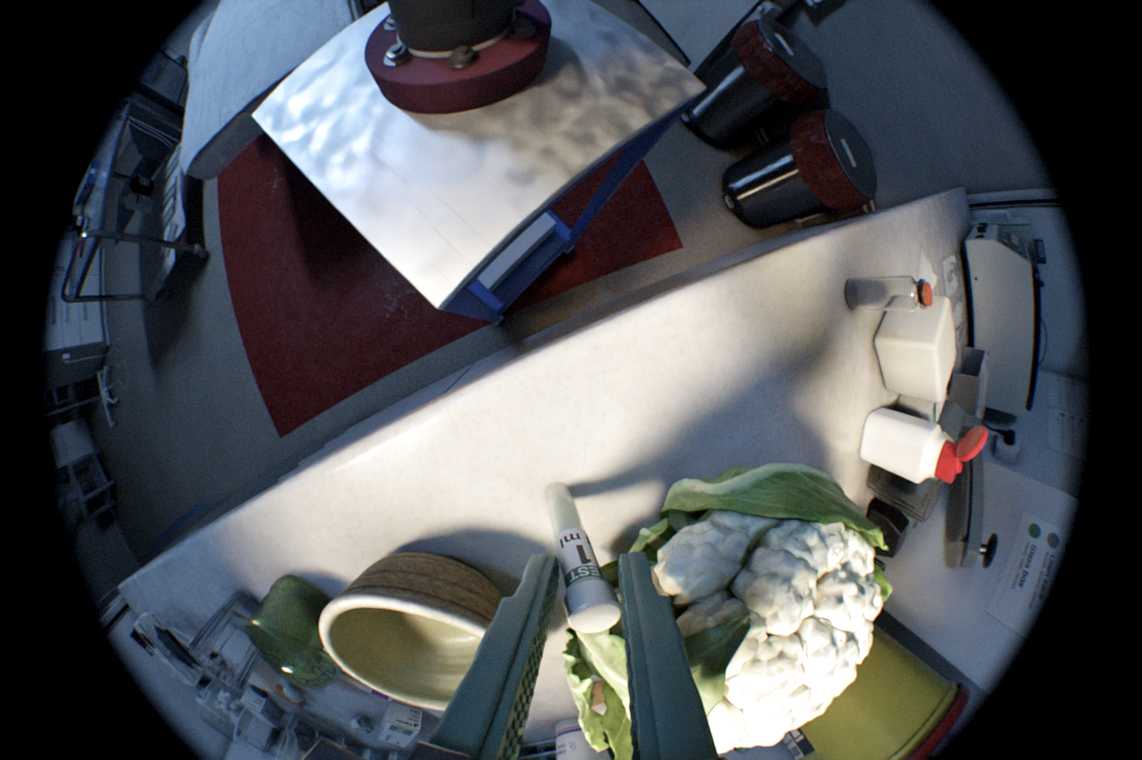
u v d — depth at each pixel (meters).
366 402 1.088
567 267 1.137
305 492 0.162
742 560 0.106
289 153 0.171
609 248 1.149
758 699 0.060
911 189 0.532
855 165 0.574
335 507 0.168
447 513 0.181
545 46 0.168
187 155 0.234
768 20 0.442
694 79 0.223
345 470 0.165
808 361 0.211
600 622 0.094
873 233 0.209
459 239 0.223
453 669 0.160
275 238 0.885
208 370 0.888
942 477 0.142
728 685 0.073
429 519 0.180
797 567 0.085
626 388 0.187
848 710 0.095
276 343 0.968
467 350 1.127
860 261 0.209
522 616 0.078
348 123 0.180
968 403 0.272
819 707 0.055
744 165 1.004
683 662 0.053
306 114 0.165
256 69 0.230
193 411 0.885
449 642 0.180
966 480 0.185
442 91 0.166
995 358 0.248
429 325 1.088
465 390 0.176
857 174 0.584
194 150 0.238
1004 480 0.134
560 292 1.148
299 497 0.161
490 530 0.188
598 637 0.110
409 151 0.200
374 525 0.174
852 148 0.560
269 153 0.775
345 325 1.025
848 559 0.088
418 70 0.148
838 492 0.114
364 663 0.126
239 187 0.767
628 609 0.079
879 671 0.106
